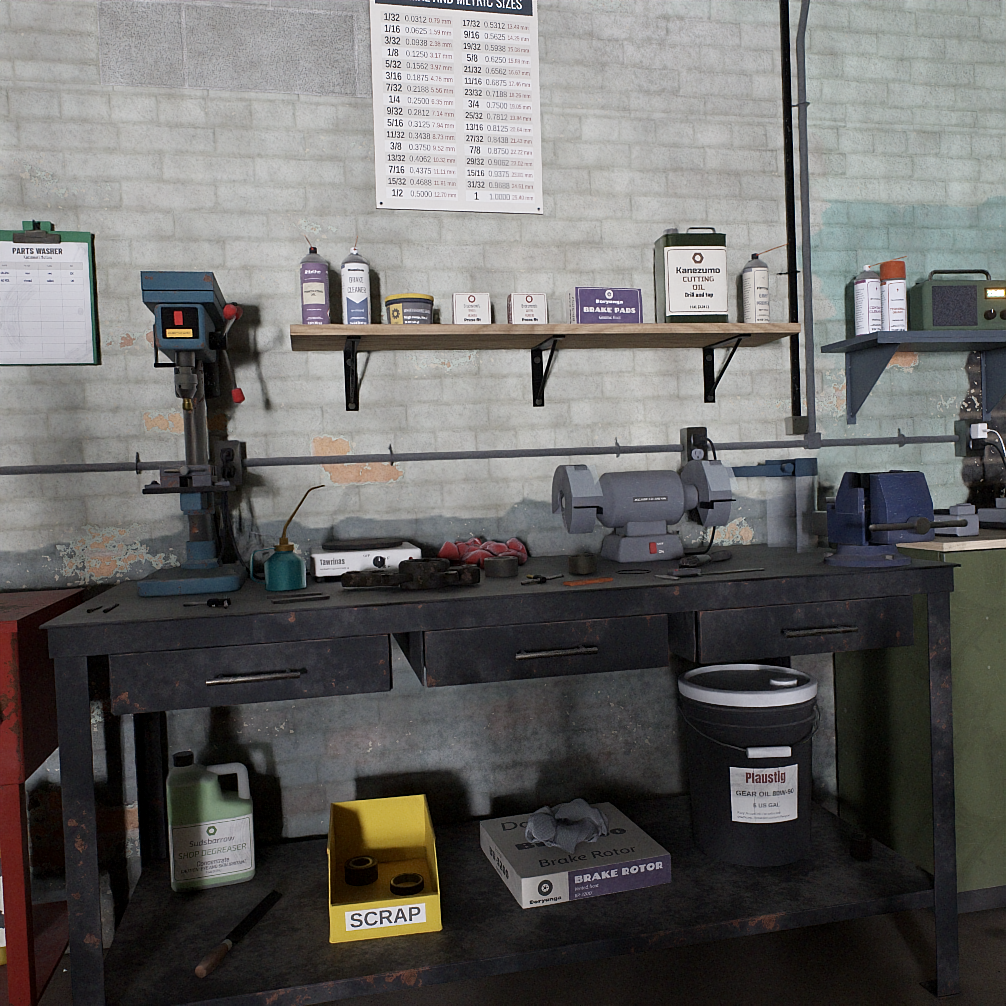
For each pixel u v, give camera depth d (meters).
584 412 2.380
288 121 2.208
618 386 2.399
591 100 2.367
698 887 1.876
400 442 2.280
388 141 2.250
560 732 2.386
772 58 2.472
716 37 2.436
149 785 2.129
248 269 2.194
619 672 2.415
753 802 1.950
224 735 2.203
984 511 2.401
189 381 1.897
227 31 2.173
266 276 2.203
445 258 2.294
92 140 2.114
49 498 2.114
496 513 2.337
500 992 1.908
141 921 1.824
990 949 2.000
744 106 2.457
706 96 2.435
